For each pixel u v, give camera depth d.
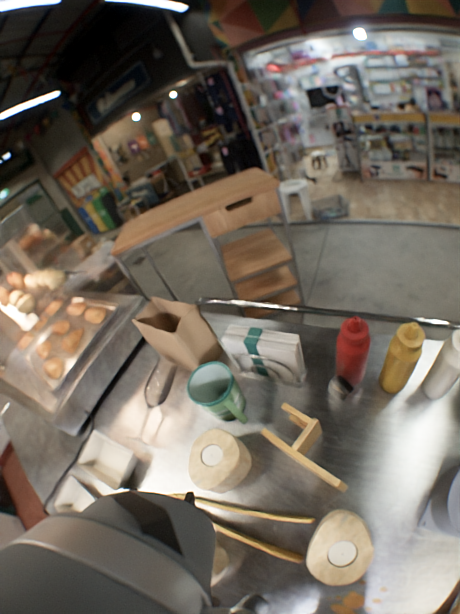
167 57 2.450
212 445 0.374
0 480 1.410
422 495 0.235
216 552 0.261
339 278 1.887
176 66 2.556
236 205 1.534
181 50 2.310
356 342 0.334
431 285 1.468
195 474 0.342
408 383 0.377
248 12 1.601
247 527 0.309
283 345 0.409
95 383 0.607
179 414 0.520
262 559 0.260
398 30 1.347
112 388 0.648
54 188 6.038
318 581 0.204
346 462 0.333
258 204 1.261
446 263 1.528
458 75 2.278
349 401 0.407
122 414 0.570
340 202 2.626
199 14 1.755
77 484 0.437
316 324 1.666
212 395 0.504
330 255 2.127
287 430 0.416
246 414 0.469
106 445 0.514
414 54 1.971
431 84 2.222
